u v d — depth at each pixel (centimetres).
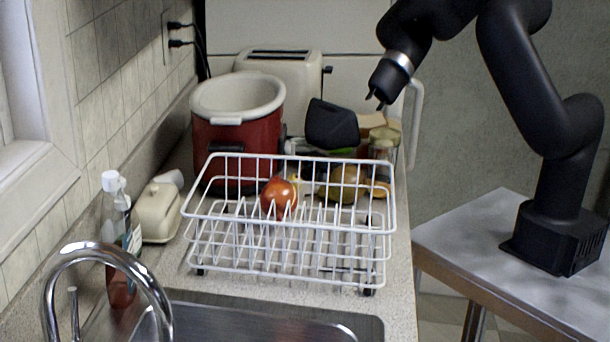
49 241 102.6
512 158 225.2
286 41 171.0
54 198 100.6
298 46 170.5
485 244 123.7
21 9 90.7
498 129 222.3
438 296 256.7
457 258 120.5
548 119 99.9
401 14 122.6
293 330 100.1
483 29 104.1
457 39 213.7
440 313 247.3
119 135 129.1
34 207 95.2
